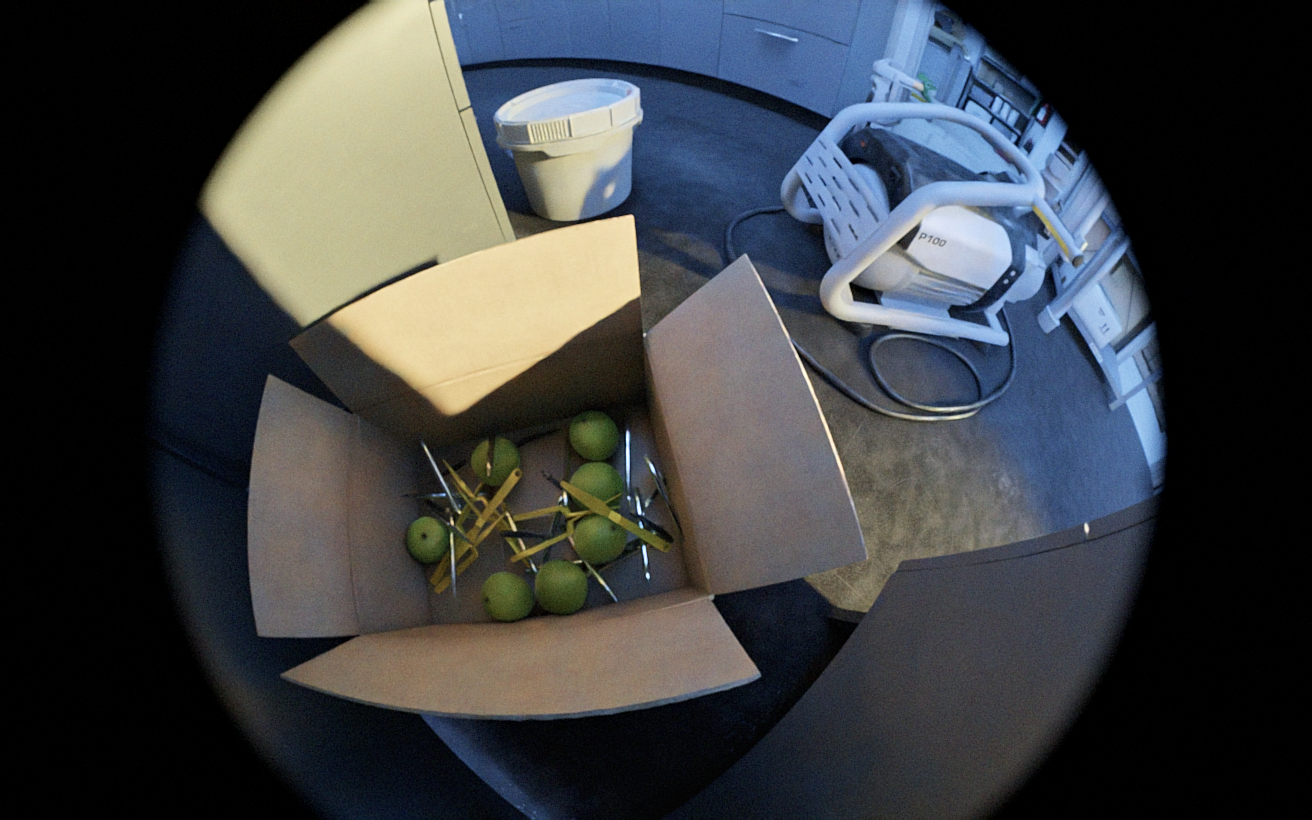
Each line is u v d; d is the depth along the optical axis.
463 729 0.374
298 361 0.328
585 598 0.416
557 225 0.716
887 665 0.246
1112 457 0.503
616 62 1.198
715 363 0.321
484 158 0.375
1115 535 0.073
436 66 0.205
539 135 0.488
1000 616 0.157
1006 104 1.184
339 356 0.289
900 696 0.196
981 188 0.265
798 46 0.654
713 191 0.763
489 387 0.413
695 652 0.203
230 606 0.150
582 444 0.464
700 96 1.063
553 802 0.333
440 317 0.303
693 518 0.328
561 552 0.478
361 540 0.332
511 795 0.332
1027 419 0.553
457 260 0.262
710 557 0.307
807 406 0.256
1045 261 0.768
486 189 0.420
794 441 0.262
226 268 0.151
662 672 0.185
